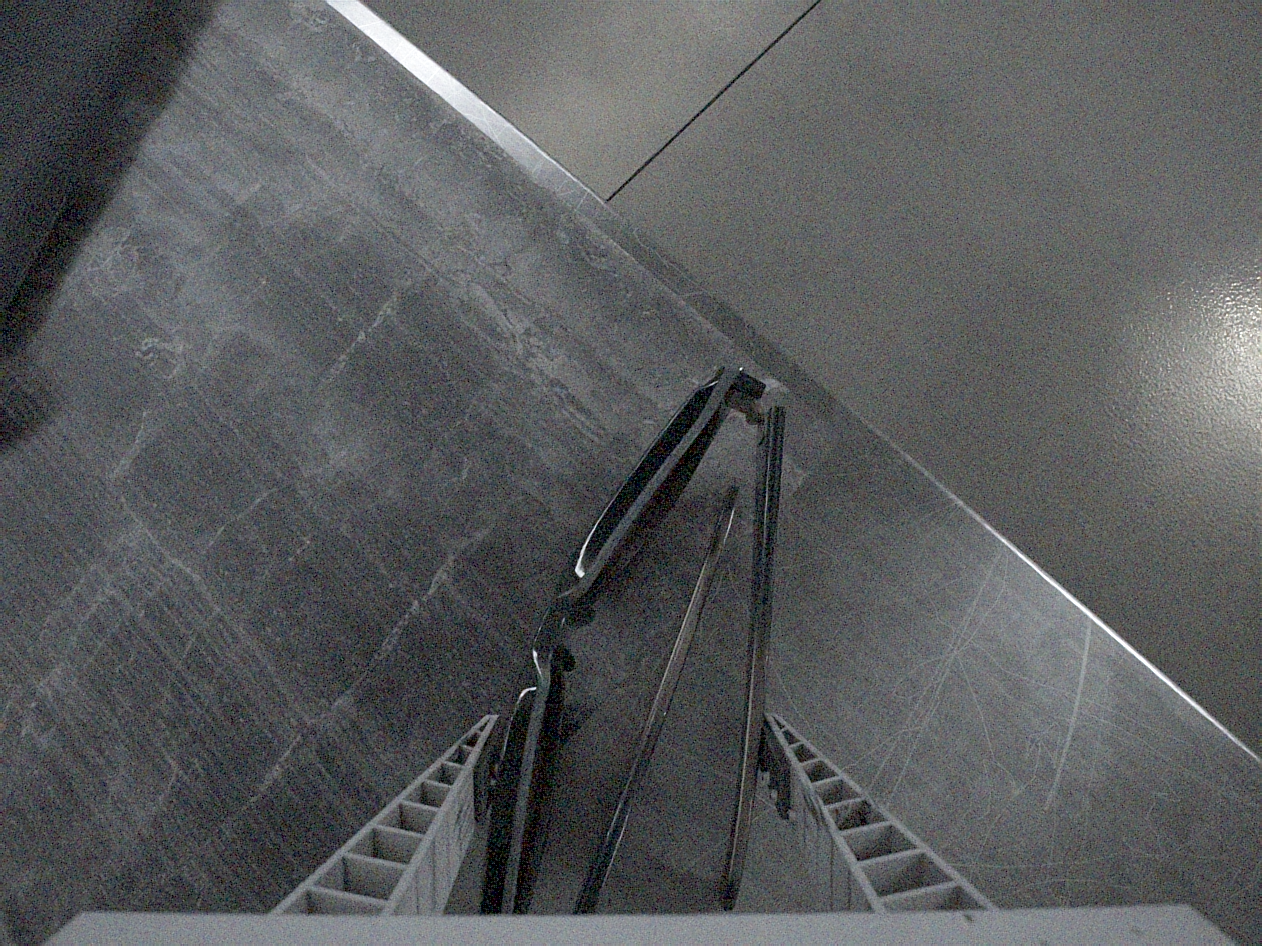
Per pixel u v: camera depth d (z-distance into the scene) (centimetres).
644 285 23.3
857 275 121.2
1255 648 108.7
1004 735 20.6
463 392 22.6
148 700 20.8
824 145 126.2
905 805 20.2
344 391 22.6
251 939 6.2
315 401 22.6
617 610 21.2
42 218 22.9
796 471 22.1
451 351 22.9
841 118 127.3
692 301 23.3
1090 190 124.3
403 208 23.9
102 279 23.4
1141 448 115.1
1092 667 20.9
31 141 22.8
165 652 21.0
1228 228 122.9
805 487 22.0
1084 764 20.4
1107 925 6.2
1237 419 116.0
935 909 10.8
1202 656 108.5
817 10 131.9
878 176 124.9
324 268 23.5
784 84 128.7
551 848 20.0
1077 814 20.1
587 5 132.2
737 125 127.0
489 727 18.0
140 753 20.5
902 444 115.3
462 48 130.4
